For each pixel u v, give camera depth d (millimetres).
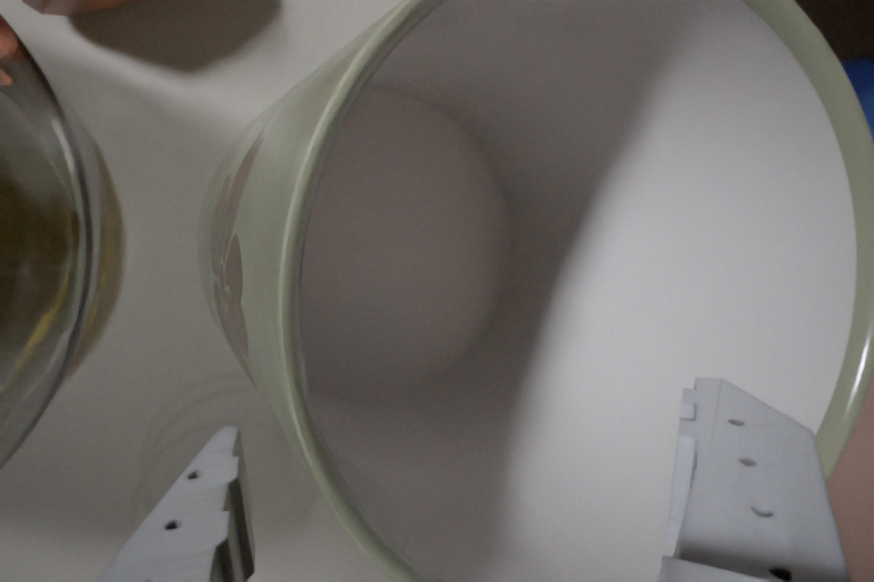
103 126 178
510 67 157
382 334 208
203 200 189
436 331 214
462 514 130
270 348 83
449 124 210
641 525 121
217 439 100
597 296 178
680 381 144
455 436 174
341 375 204
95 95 177
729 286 139
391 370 210
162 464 190
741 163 130
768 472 85
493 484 146
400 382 211
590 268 182
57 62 173
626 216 167
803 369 121
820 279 120
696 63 121
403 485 138
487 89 176
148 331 186
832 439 112
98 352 182
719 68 118
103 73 177
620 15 117
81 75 176
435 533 115
